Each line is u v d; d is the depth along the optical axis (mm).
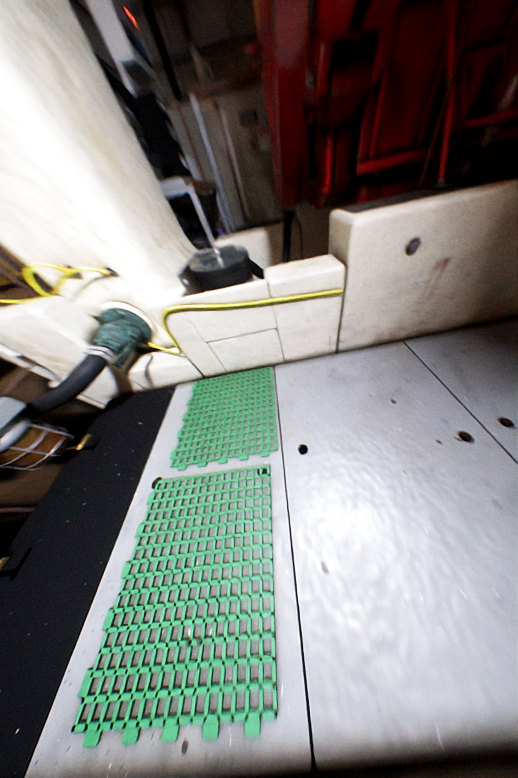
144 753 214
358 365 564
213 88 1051
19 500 473
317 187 531
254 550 317
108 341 468
